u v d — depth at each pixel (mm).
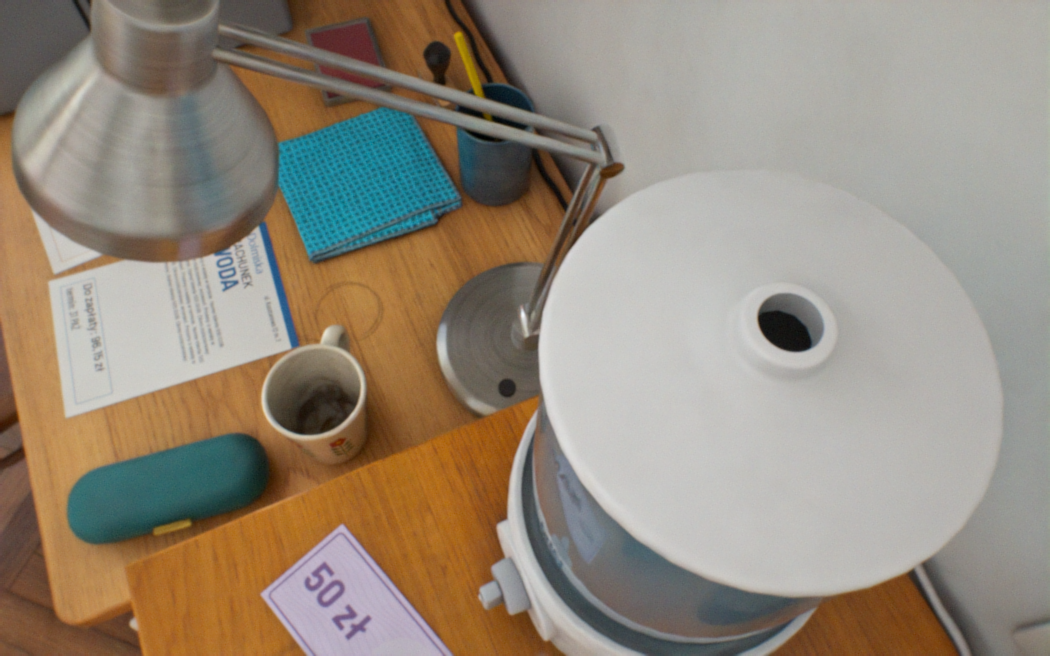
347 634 502
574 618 413
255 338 780
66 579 676
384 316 796
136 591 511
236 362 768
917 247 311
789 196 319
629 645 419
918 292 299
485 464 555
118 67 379
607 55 722
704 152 624
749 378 273
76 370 760
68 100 397
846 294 293
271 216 845
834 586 254
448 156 888
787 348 280
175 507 666
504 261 829
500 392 738
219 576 517
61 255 816
